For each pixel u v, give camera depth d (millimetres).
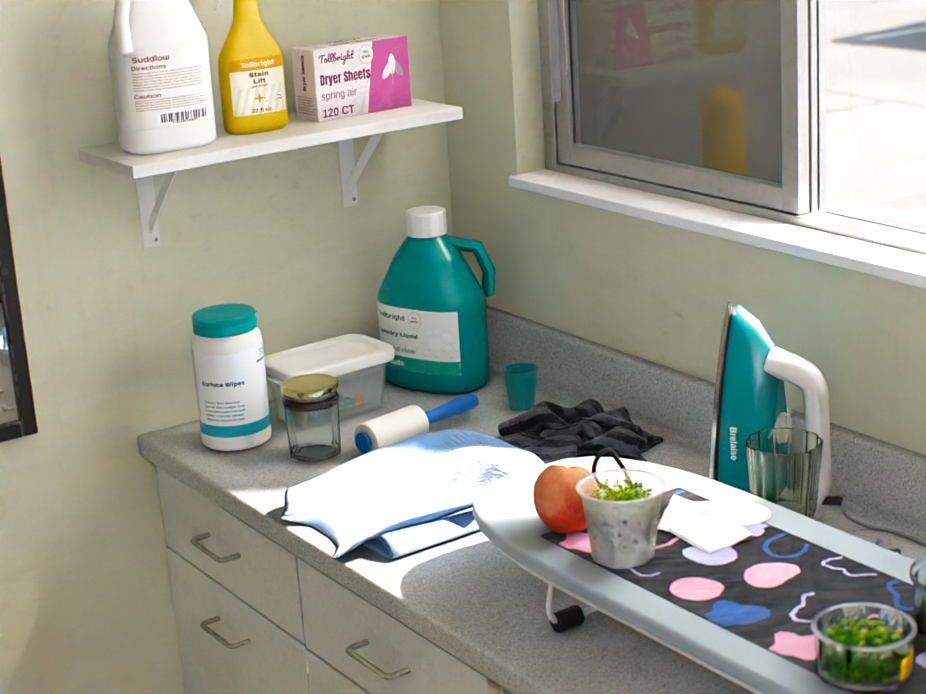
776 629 1711
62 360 2587
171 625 2800
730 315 2201
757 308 2352
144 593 2758
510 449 2415
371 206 2846
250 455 2574
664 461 2452
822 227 2290
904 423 2168
